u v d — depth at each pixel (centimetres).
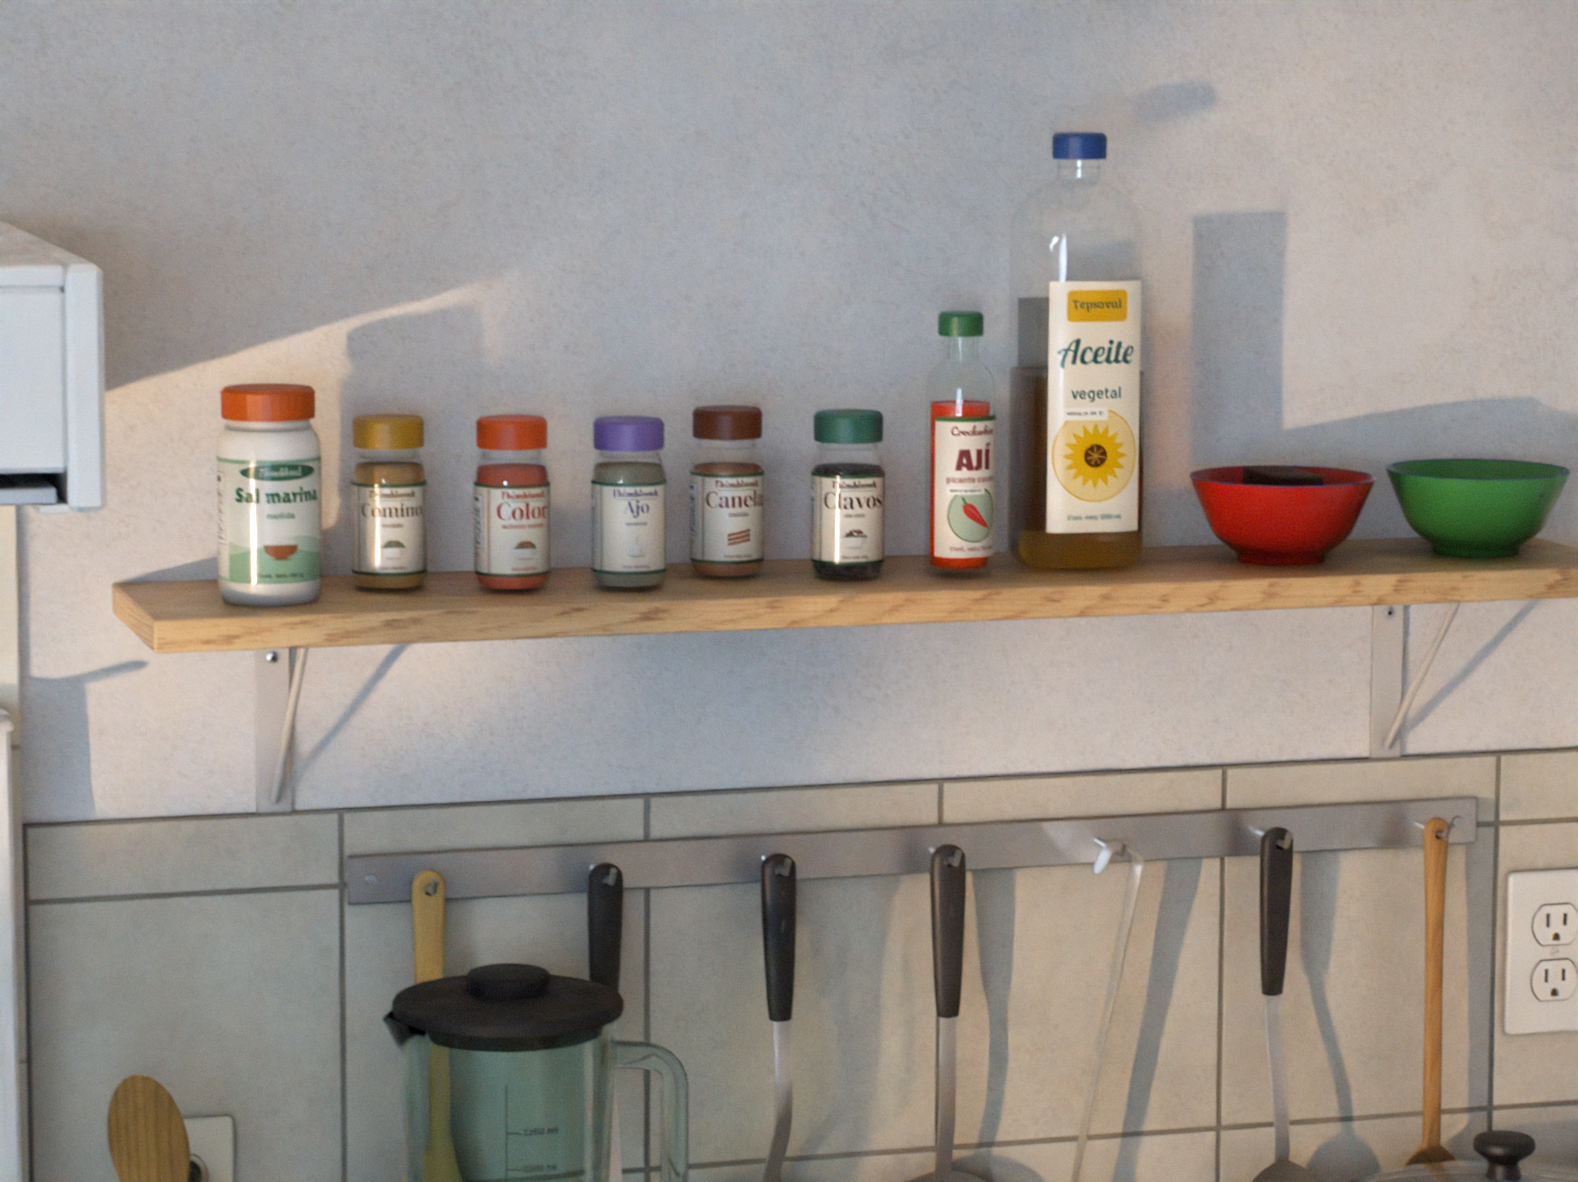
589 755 300.8
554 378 296.7
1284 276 309.8
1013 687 308.4
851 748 305.8
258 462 278.2
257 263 290.3
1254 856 313.9
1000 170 303.2
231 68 288.2
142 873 292.5
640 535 286.2
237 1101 296.3
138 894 292.8
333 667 295.2
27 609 289.2
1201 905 313.2
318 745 295.6
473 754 298.6
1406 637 315.9
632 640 300.5
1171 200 306.8
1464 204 312.8
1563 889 320.1
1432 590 297.1
